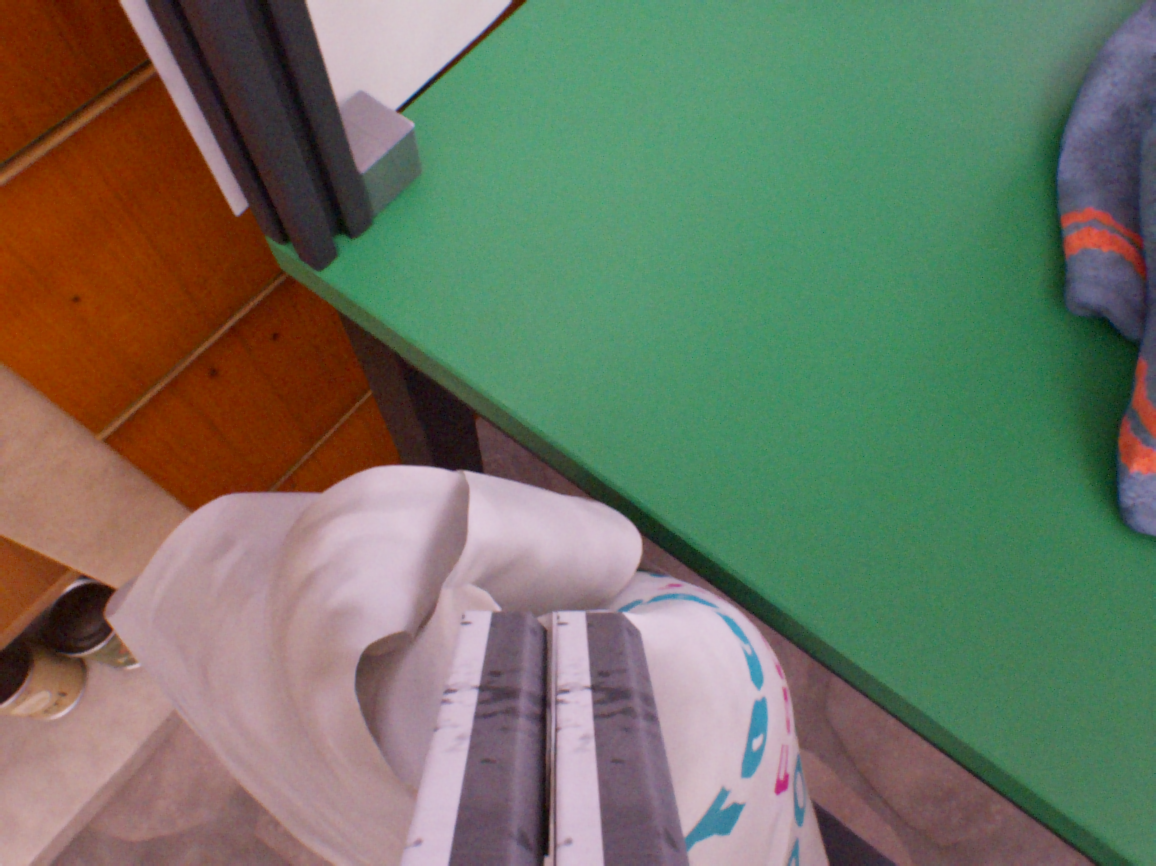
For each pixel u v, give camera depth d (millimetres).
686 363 301
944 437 294
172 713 897
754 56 360
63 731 881
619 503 290
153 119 406
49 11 337
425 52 334
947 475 289
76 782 863
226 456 640
